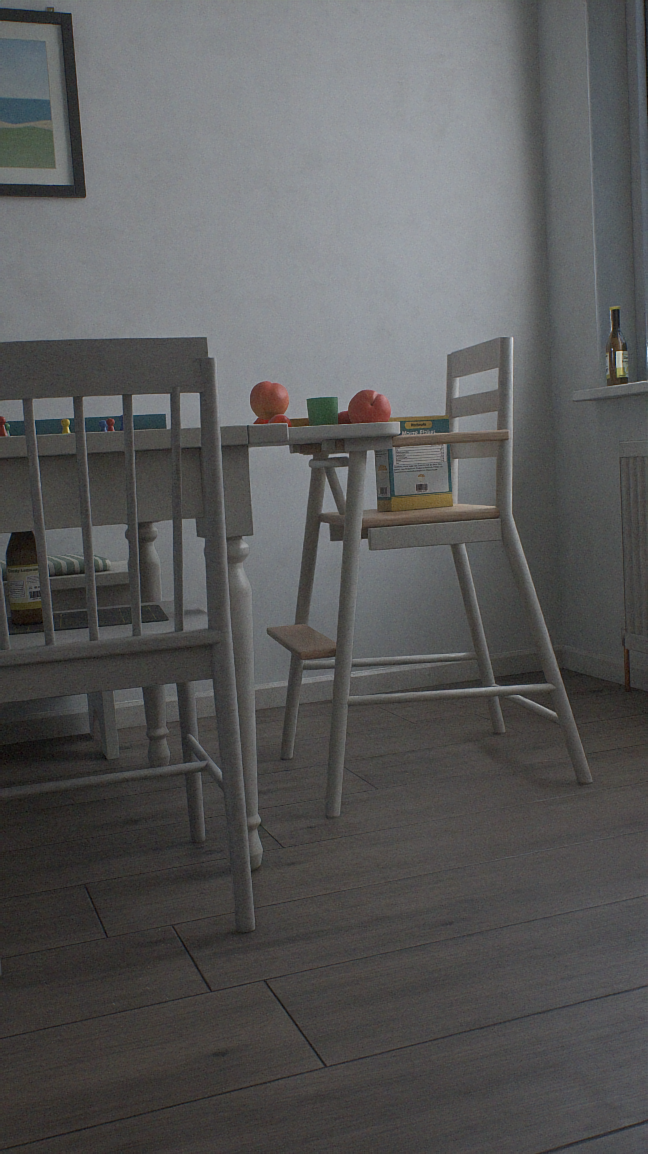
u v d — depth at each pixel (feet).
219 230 10.130
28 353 4.951
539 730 9.113
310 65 10.304
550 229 11.181
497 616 11.397
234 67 10.067
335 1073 4.198
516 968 4.957
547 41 10.925
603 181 10.506
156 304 9.987
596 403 10.714
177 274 10.031
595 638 11.101
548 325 11.348
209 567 5.417
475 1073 4.139
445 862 6.297
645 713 9.463
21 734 9.819
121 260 9.854
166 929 5.613
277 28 10.174
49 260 9.647
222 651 5.475
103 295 9.824
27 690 5.254
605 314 10.620
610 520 10.676
